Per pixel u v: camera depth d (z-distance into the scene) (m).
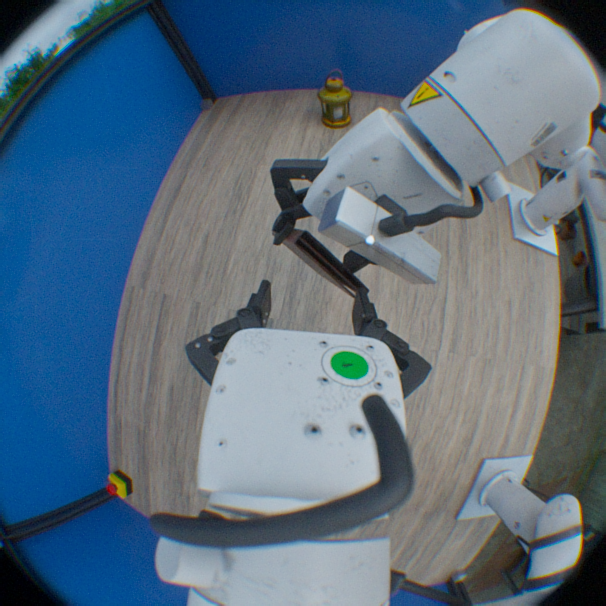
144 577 0.235
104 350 0.565
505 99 0.053
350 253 0.269
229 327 0.160
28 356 0.305
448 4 0.152
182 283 0.584
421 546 0.357
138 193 0.584
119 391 0.575
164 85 0.482
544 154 0.084
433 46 0.323
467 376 0.431
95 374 0.530
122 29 0.204
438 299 0.471
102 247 0.509
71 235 0.400
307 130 0.601
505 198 0.467
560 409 0.952
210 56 0.493
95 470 0.476
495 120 0.066
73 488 0.360
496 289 0.445
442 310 0.465
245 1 0.273
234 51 0.478
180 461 0.509
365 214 0.124
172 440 0.522
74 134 0.298
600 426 0.712
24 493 0.170
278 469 0.072
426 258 0.144
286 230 0.216
